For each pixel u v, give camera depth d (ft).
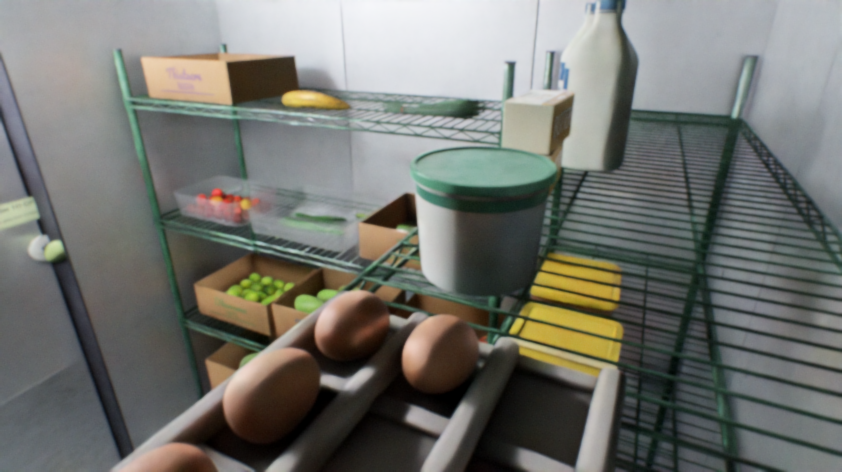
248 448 0.815
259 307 5.546
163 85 4.813
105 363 5.323
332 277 6.212
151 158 5.424
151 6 5.136
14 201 4.494
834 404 1.696
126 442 5.797
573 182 4.790
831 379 1.750
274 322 5.678
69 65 4.510
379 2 4.976
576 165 2.463
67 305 5.144
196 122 5.890
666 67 4.090
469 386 0.952
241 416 0.766
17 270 4.611
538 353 2.709
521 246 1.290
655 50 4.079
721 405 0.973
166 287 5.885
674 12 3.925
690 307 4.593
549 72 4.385
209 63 4.431
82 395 5.391
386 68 5.214
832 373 1.751
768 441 2.253
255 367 0.806
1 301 4.532
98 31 4.693
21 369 4.784
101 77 4.789
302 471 0.719
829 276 1.918
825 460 1.689
